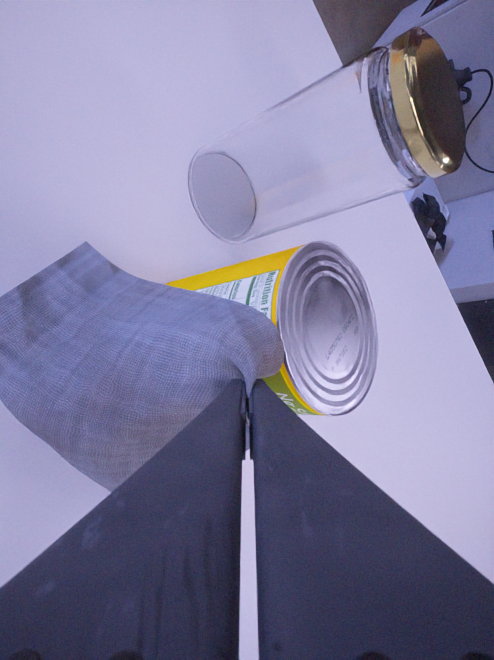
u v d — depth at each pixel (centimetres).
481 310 198.3
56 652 5.3
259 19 35.8
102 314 20.1
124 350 17.6
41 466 19.8
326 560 6.7
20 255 20.3
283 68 37.4
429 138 19.1
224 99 31.6
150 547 7.1
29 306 19.9
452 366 56.3
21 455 19.3
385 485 40.9
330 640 5.4
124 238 24.3
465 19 201.0
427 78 19.4
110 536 7.3
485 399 63.8
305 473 9.2
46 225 21.3
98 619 5.7
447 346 55.9
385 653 5.3
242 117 32.8
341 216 41.2
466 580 6.4
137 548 7.0
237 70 33.0
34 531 19.3
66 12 23.5
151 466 9.6
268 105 35.3
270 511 8.0
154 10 27.9
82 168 23.1
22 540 18.9
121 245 24.2
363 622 5.7
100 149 24.0
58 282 21.0
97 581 6.4
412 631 5.5
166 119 27.5
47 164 21.8
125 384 16.9
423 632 5.5
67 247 22.0
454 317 59.0
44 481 19.9
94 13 24.8
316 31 42.1
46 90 22.2
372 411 40.9
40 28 22.4
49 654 5.3
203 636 5.5
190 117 29.0
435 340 53.5
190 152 28.6
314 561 6.7
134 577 6.4
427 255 54.9
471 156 239.6
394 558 6.8
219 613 5.9
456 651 5.3
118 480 19.7
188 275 27.3
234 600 6.3
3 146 20.4
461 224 239.2
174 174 27.4
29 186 21.0
